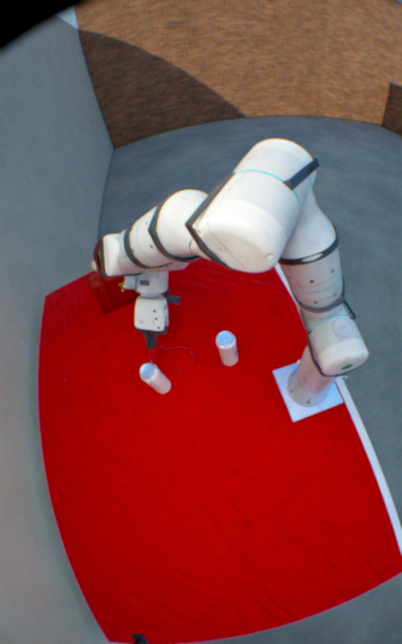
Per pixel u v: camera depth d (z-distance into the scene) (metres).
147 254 0.370
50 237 1.468
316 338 0.570
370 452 0.852
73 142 1.831
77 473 0.848
